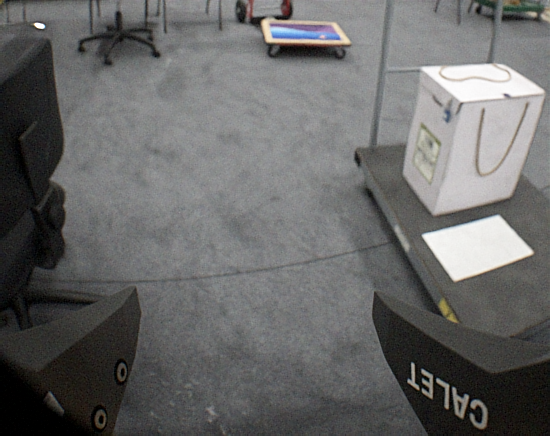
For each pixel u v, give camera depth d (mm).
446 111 1234
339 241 1409
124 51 2825
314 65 3011
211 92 2427
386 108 2485
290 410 728
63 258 1045
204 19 3758
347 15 4383
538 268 1041
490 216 1296
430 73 1364
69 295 805
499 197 1379
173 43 3101
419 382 73
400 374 81
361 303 1132
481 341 67
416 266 1129
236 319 1010
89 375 53
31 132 596
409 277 1253
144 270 1114
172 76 2557
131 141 1812
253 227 1425
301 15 4207
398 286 1211
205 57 2921
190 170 1694
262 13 4135
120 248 1177
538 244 1147
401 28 4133
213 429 626
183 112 2157
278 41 2985
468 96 1215
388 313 92
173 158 1754
